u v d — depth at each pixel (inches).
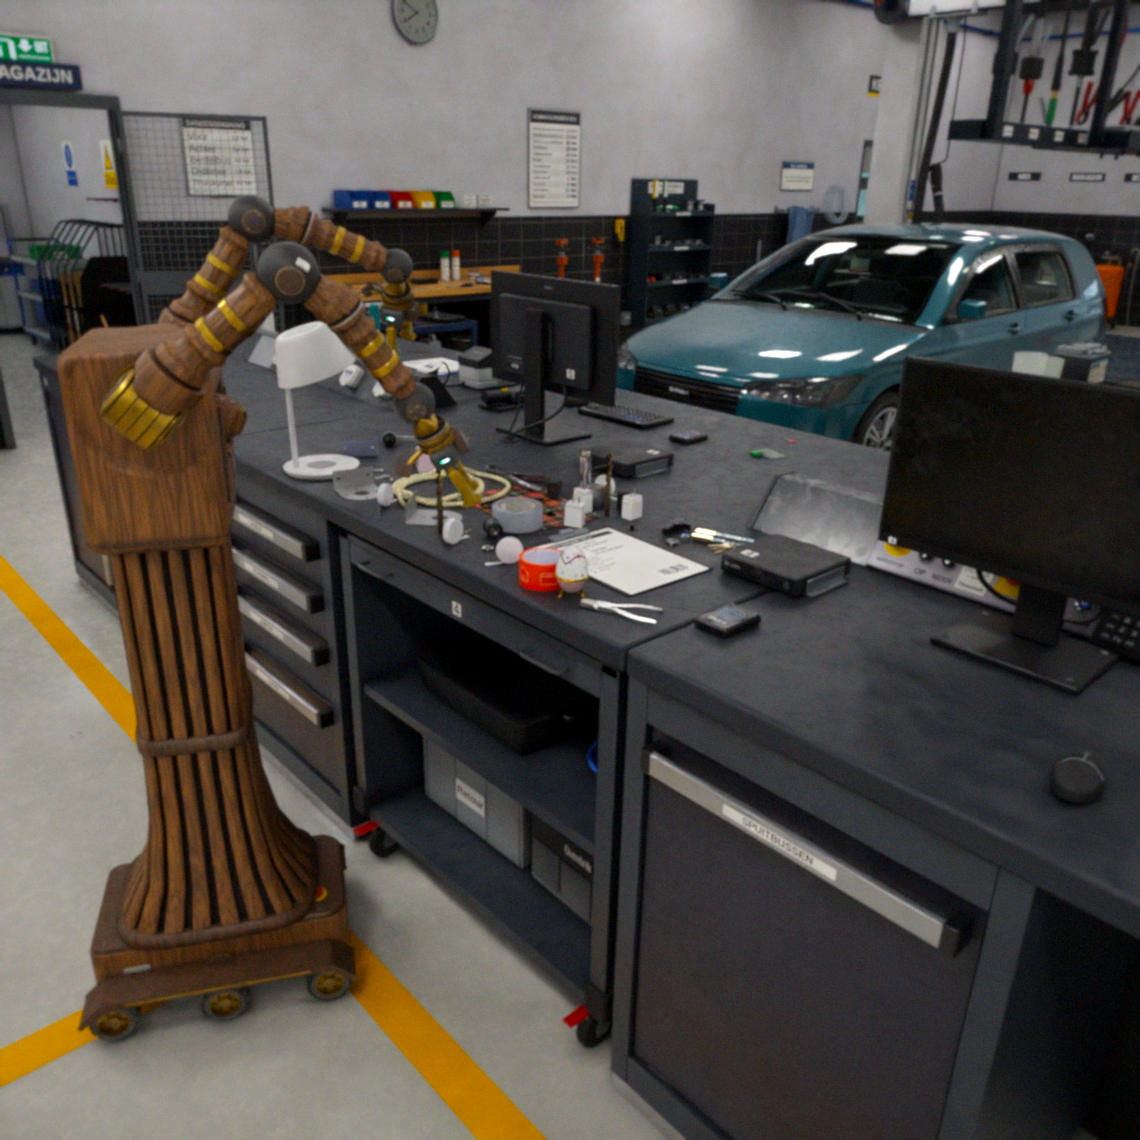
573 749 84.94
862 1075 56.81
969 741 52.64
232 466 74.02
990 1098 51.16
